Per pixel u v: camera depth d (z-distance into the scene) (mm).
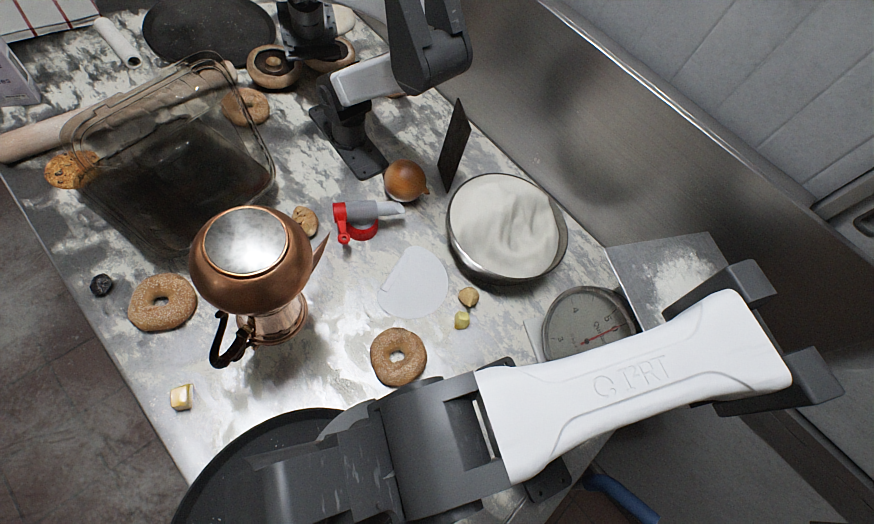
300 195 772
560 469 622
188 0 957
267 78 842
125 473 1257
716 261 601
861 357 636
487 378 260
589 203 823
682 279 573
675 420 1014
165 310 606
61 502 1198
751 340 261
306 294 686
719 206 642
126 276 645
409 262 745
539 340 716
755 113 586
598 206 811
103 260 650
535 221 791
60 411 1299
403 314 698
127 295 632
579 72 696
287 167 796
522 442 244
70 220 669
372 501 258
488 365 676
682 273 578
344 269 719
